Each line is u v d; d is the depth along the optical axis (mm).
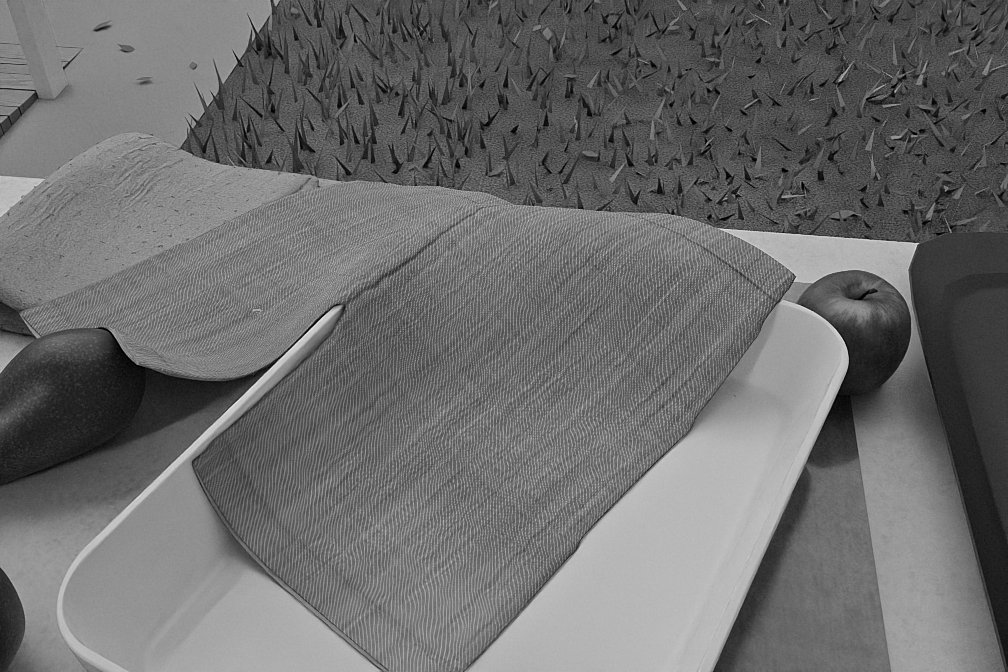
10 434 526
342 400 550
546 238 612
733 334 569
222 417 509
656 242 600
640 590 497
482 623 481
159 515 481
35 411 524
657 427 569
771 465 549
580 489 539
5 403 525
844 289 582
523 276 605
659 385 578
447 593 493
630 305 589
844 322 560
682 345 578
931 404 594
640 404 576
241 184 740
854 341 559
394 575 501
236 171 756
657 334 583
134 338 617
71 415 528
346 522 524
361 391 557
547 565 505
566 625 483
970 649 479
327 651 474
